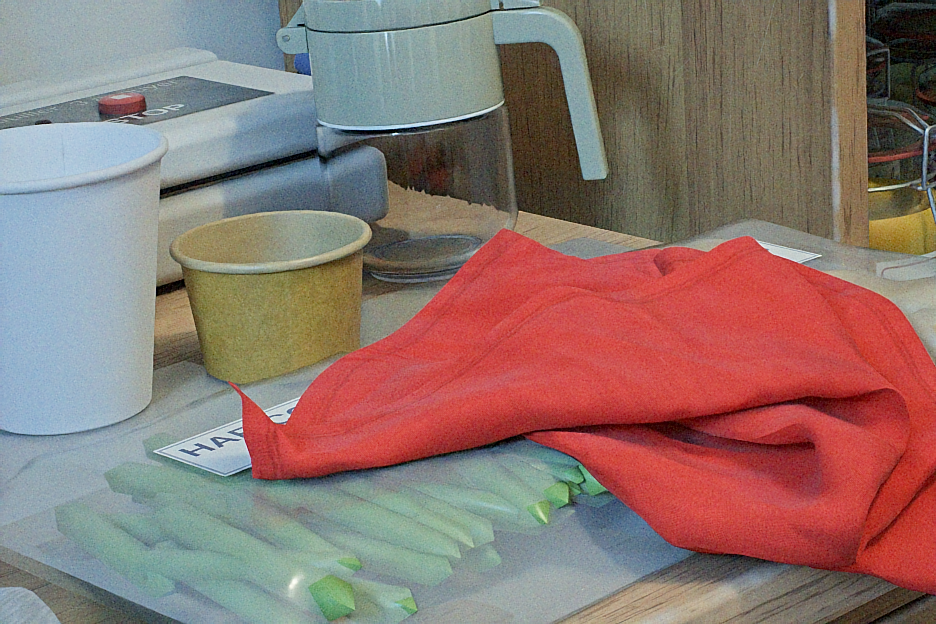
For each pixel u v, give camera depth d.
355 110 0.925
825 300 0.754
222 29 1.232
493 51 0.937
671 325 0.721
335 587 0.610
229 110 0.986
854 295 0.782
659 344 0.698
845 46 0.958
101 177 0.772
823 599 0.685
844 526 0.652
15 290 0.783
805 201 0.986
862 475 0.657
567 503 0.666
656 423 0.706
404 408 0.690
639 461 0.663
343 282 0.840
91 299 0.790
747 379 0.687
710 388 0.682
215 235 0.880
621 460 0.662
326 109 0.937
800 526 0.652
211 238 0.878
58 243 0.777
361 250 0.851
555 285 0.780
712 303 0.744
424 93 0.918
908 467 0.701
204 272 0.832
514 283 0.793
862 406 0.714
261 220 0.887
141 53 1.201
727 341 0.717
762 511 0.656
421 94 0.918
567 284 0.777
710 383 0.683
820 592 0.683
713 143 1.018
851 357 0.724
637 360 0.687
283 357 0.837
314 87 0.946
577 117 0.939
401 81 0.916
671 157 1.040
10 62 1.151
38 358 0.794
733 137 1.008
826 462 0.662
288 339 0.835
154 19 1.203
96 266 0.786
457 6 0.916
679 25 1.016
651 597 0.652
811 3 0.956
